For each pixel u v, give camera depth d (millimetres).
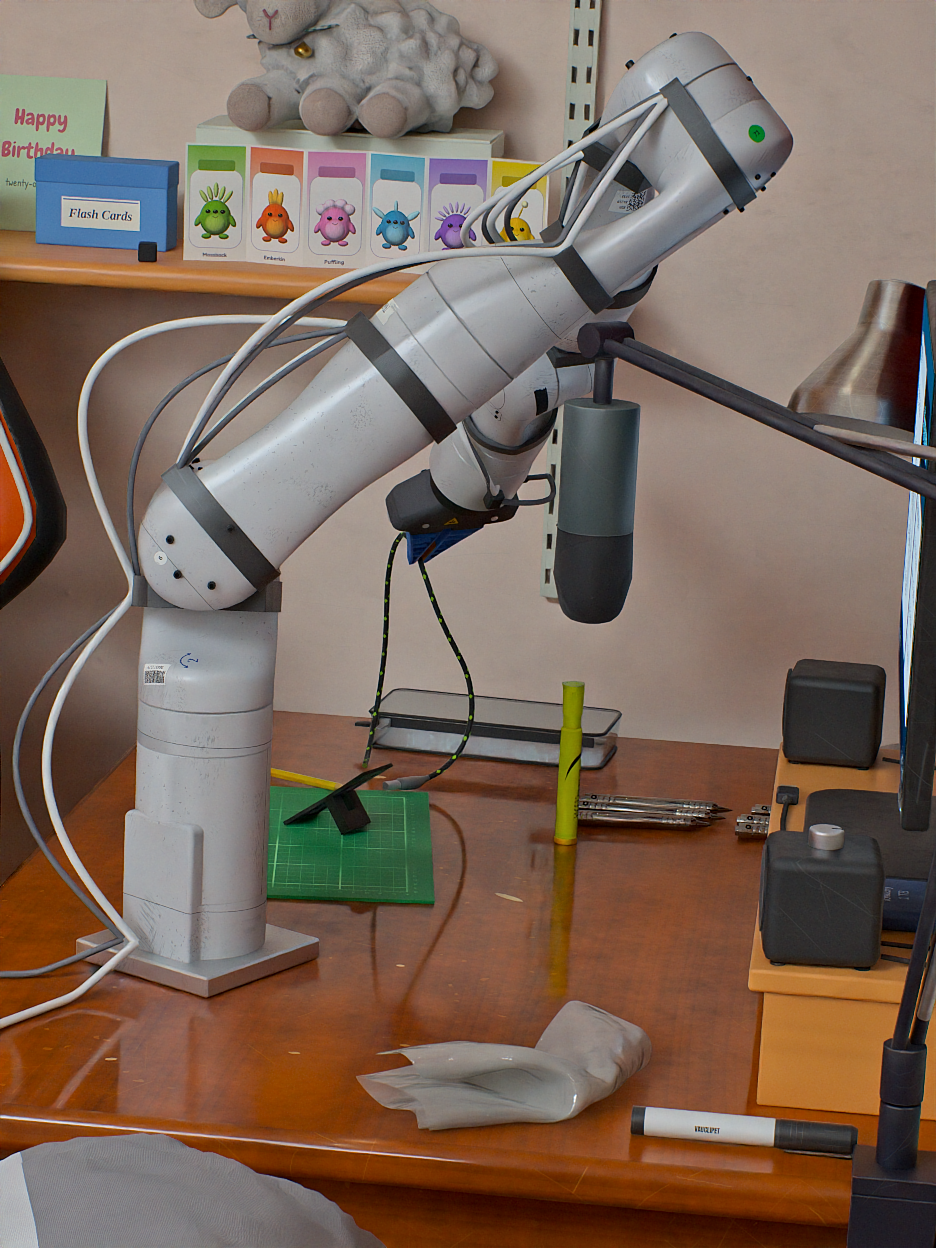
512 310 2062
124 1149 1467
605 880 2440
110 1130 1916
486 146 2715
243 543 2088
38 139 2866
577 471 1983
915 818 1975
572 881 2434
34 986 2141
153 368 2913
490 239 2240
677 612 2898
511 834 2551
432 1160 1894
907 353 2480
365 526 2918
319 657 2949
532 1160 1888
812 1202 1867
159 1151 1470
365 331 2082
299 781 2660
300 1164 1904
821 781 2407
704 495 2872
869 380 2457
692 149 2039
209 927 2162
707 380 1927
